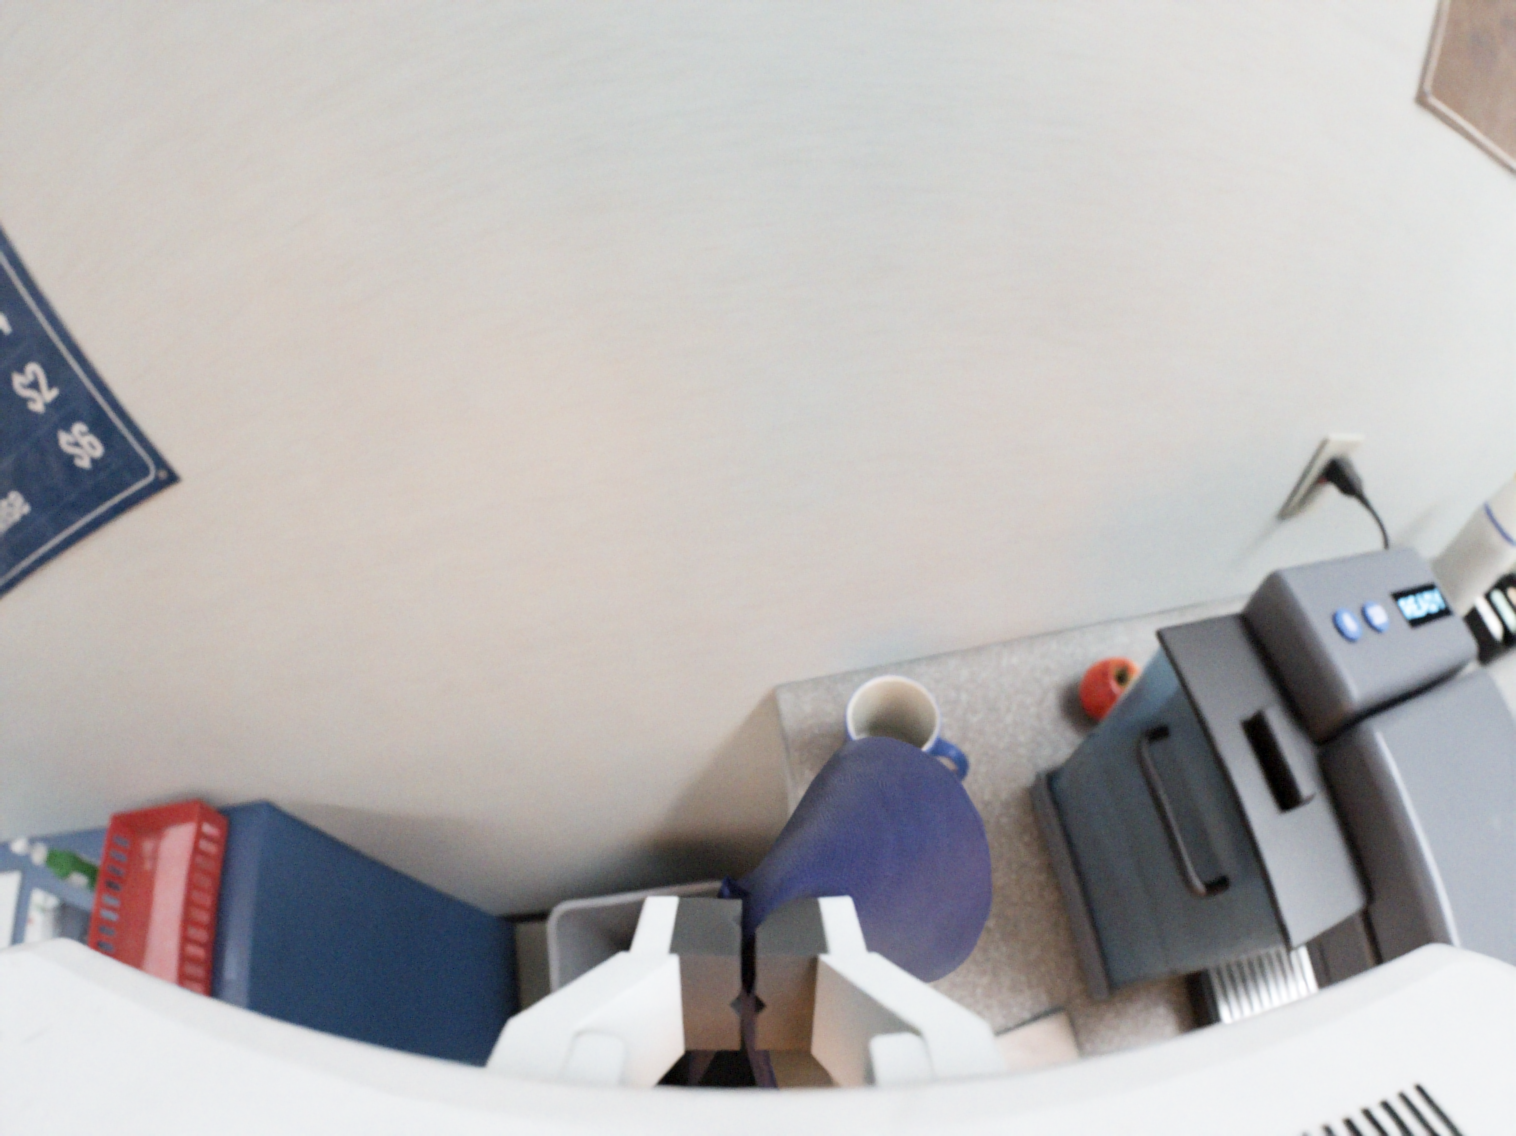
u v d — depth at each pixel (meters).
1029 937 0.484
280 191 0.185
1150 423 0.395
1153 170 0.225
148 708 0.486
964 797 0.148
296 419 0.296
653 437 0.369
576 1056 0.056
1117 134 0.210
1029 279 0.294
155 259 0.182
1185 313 0.308
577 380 0.324
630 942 1.116
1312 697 0.266
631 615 0.514
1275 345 0.323
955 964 0.153
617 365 0.321
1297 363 0.335
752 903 0.089
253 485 0.323
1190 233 0.256
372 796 0.731
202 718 0.522
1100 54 0.171
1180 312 0.308
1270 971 0.386
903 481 0.429
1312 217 0.226
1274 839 0.244
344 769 0.660
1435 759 0.207
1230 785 0.266
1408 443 0.406
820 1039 0.077
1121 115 0.199
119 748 0.535
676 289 0.287
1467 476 0.451
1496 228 0.166
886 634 0.596
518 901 1.252
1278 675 0.290
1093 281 0.293
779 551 0.476
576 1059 0.055
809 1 0.162
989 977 0.472
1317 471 0.438
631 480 0.395
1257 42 0.138
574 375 0.321
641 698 0.627
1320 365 0.334
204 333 0.229
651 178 0.232
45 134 0.094
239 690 0.497
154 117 0.123
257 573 0.386
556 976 0.839
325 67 0.144
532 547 0.430
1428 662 0.236
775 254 0.276
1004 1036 0.437
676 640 0.554
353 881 0.854
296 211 0.197
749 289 0.292
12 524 0.259
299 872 0.730
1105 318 0.316
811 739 0.607
